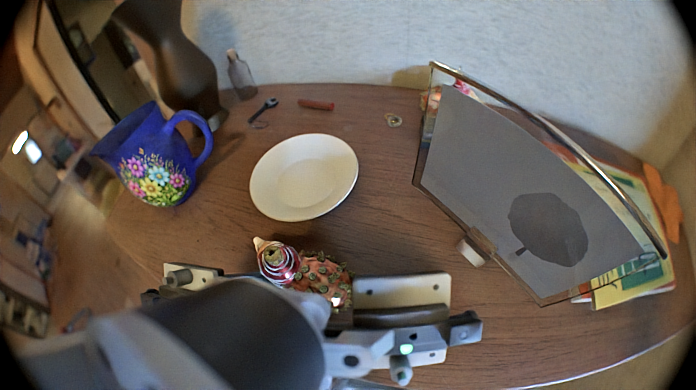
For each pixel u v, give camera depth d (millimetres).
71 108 749
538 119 75
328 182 224
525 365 107
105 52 1048
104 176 1603
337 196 199
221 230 212
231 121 332
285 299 64
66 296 915
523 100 282
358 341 63
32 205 1212
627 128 190
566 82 216
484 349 125
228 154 282
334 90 345
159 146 176
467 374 116
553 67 211
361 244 192
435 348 73
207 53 357
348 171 215
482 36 230
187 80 235
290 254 143
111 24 853
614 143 232
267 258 124
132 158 153
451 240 184
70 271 1104
